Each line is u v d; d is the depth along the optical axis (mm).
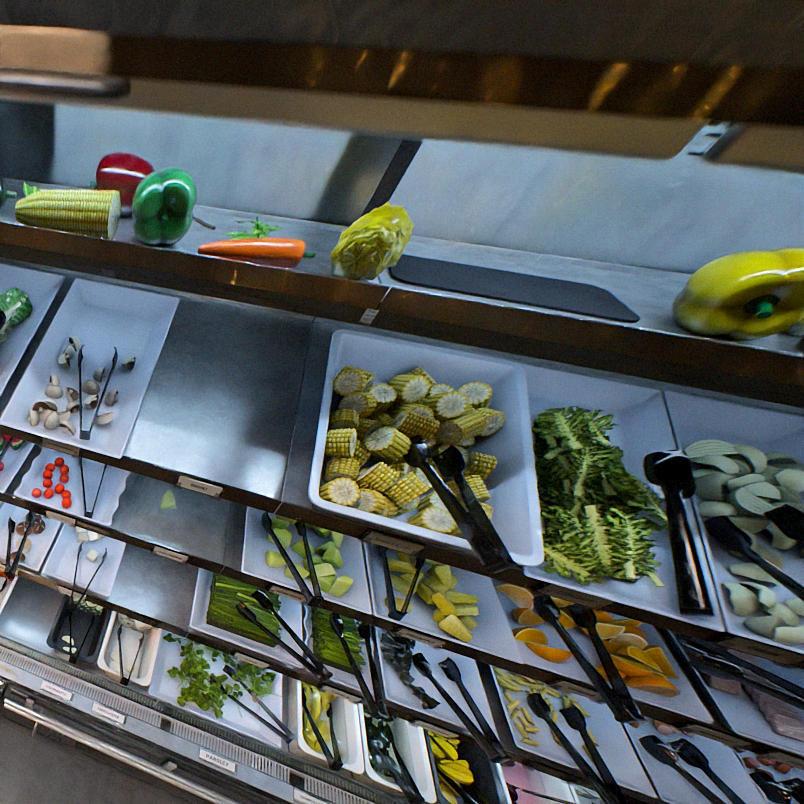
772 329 539
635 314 608
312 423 846
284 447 827
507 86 259
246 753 1183
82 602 1437
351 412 758
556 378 813
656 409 764
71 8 310
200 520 1105
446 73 264
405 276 679
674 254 715
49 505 1072
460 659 1078
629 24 234
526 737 971
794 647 588
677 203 679
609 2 231
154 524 1090
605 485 705
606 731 974
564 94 253
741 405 749
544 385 821
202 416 874
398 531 709
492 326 611
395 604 895
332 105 303
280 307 705
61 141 929
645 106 246
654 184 675
